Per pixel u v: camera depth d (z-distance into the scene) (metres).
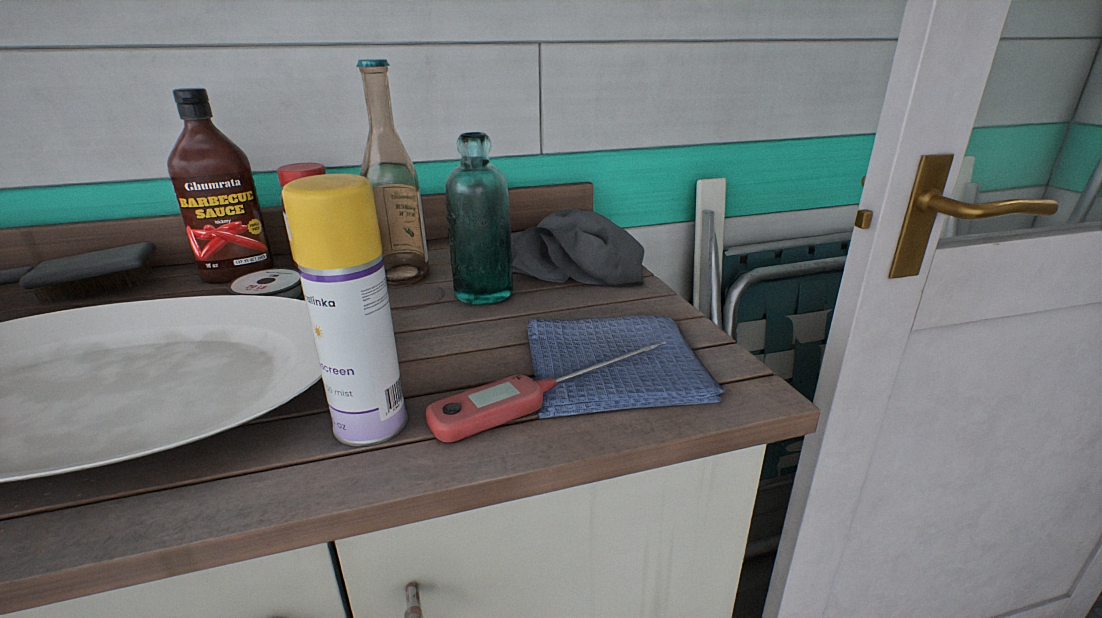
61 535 0.319
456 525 0.409
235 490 0.350
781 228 0.973
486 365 0.481
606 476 0.385
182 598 0.366
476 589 0.443
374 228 0.341
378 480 0.357
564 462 0.372
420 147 0.745
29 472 0.332
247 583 0.376
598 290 0.621
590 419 0.413
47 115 0.618
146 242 0.647
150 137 0.654
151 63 0.625
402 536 0.398
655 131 0.832
